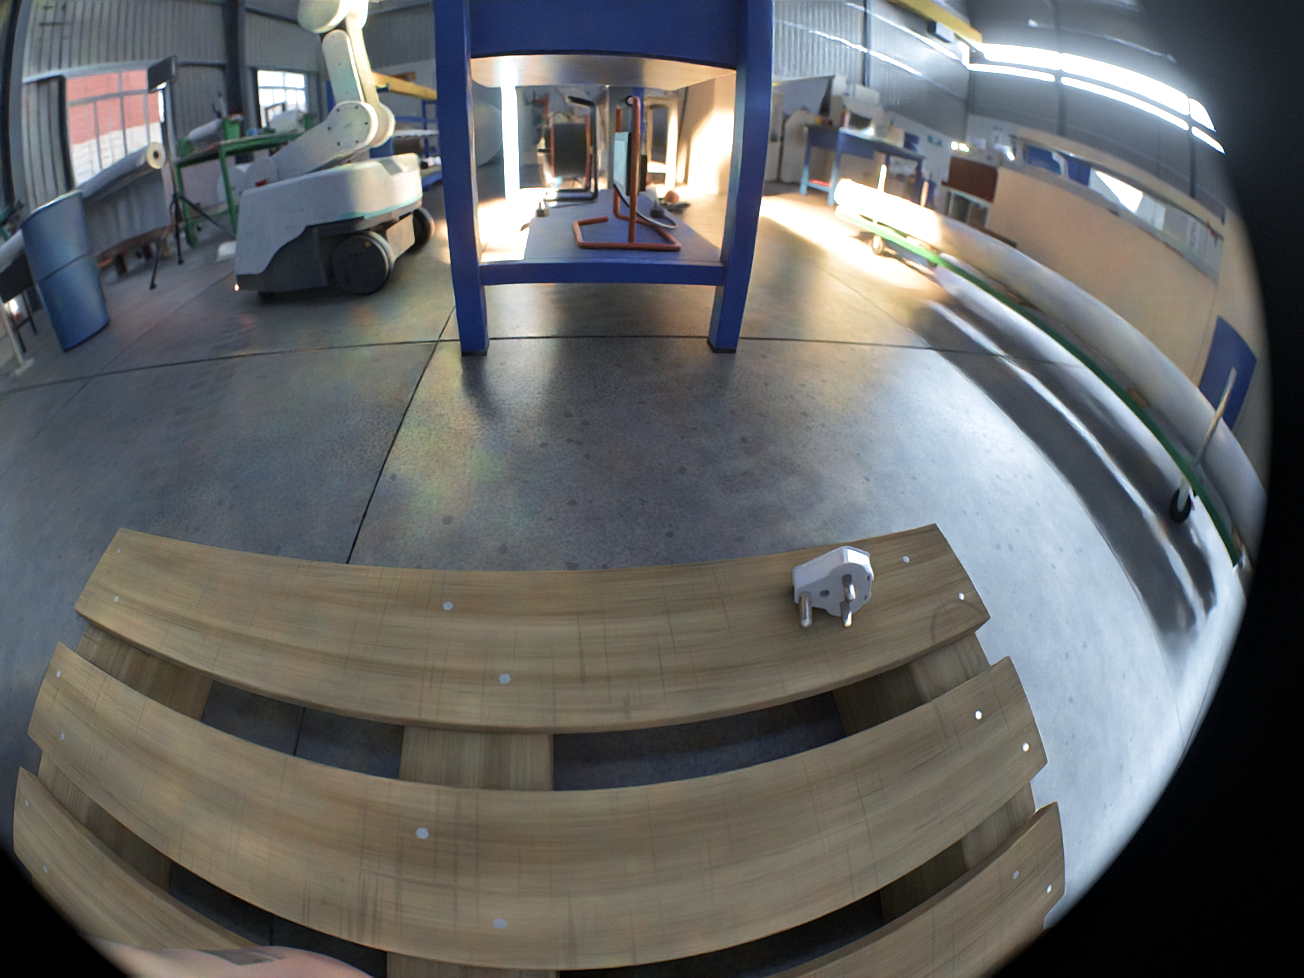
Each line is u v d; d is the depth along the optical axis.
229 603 0.243
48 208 0.770
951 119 9.627
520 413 0.682
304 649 0.226
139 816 0.089
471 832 0.147
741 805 0.152
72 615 0.292
